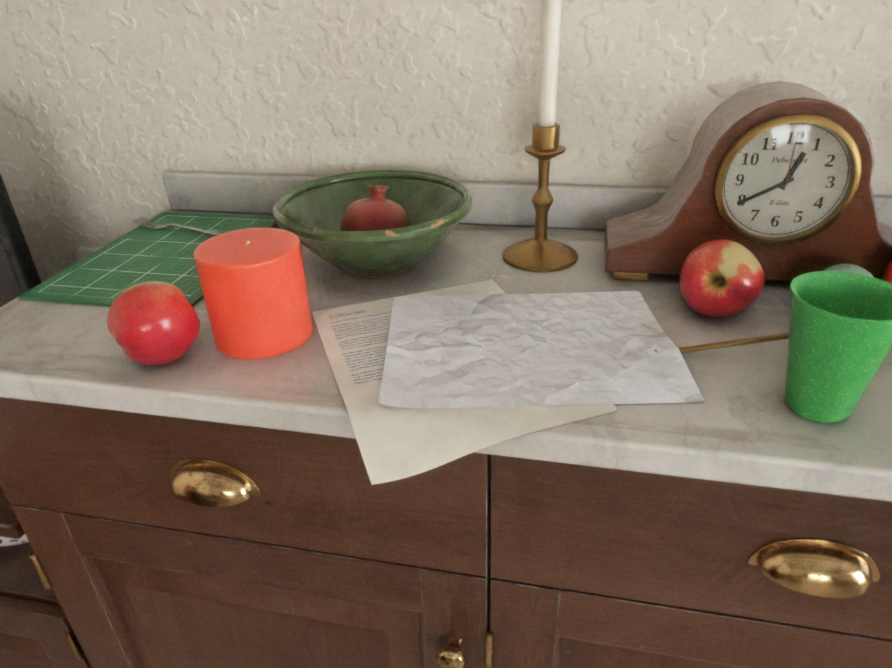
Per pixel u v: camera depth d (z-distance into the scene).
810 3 0.742
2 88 1.015
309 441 0.616
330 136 0.941
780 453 0.496
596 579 0.627
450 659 0.691
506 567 0.645
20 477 0.741
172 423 0.643
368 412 0.556
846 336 0.472
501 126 0.883
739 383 0.578
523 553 0.630
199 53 0.921
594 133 0.862
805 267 0.711
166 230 0.949
